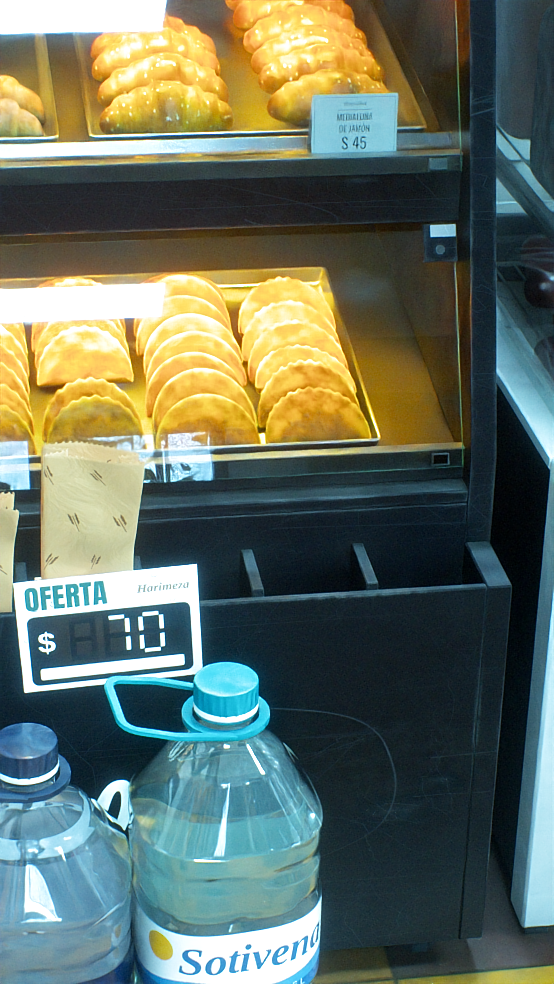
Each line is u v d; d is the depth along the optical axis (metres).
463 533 1.776
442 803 1.808
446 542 1.777
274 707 1.734
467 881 1.853
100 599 1.659
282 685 1.725
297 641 1.708
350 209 1.721
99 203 1.685
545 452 1.777
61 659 1.680
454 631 1.727
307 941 1.669
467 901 1.864
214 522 1.733
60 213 1.684
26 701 1.694
